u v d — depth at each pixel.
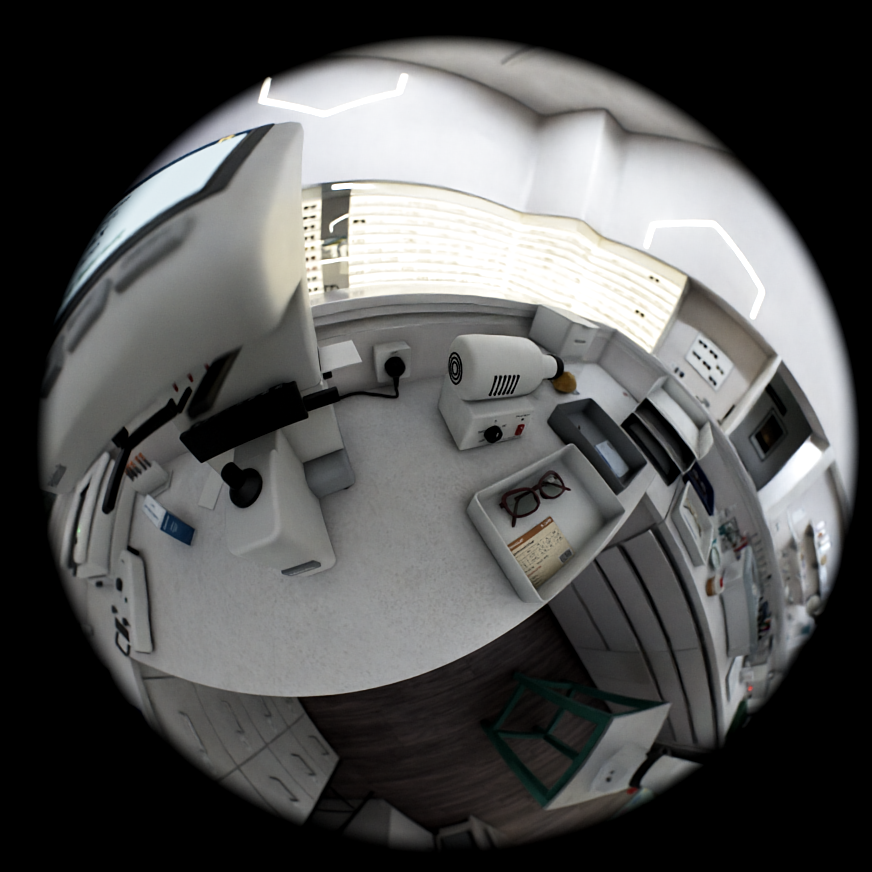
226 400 0.133
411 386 0.481
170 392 0.077
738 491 0.261
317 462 0.262
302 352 0.158
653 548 0.354
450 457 0.369
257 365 0.137
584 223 1.101
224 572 0.165
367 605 0.206
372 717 0.392
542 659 0.690
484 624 0.208
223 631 0.103
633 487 0.381
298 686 0.100
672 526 0.317
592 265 1.678
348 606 0.200
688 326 1.040
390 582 0.231
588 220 1.039
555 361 0.345
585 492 0.352
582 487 0.358
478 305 0.393
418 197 1.208
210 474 0.250
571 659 0.666
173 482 0.203
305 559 0.162
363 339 0.360
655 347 1.429
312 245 1.256
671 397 0.521
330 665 0.139
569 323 0.365
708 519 0.291
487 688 0.585
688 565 0.242
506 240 2.013
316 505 0.249
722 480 0.344
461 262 2.147
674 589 0.264
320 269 1.440
